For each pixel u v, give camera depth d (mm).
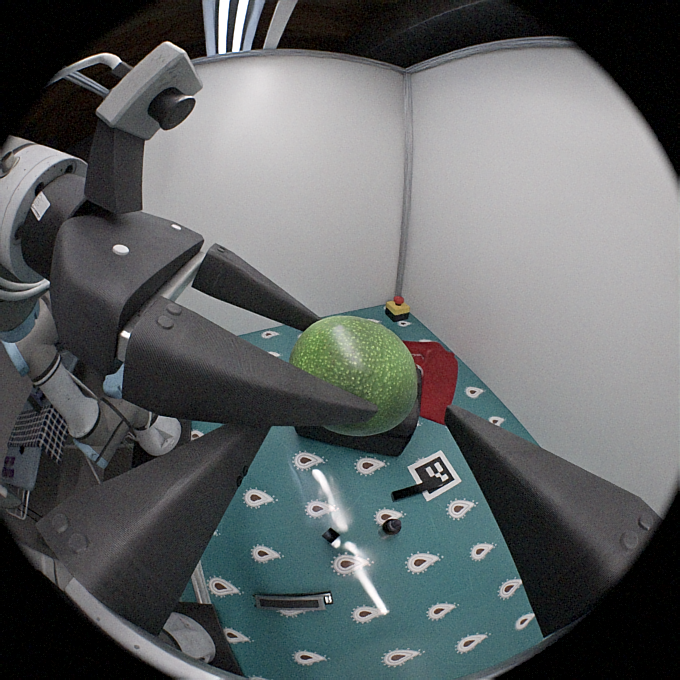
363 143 605
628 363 194
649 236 102
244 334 853
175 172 474
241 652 106
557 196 279
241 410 61
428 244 743
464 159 472
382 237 828
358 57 385
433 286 778
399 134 610
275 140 527
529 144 278
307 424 80
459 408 83
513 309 489
